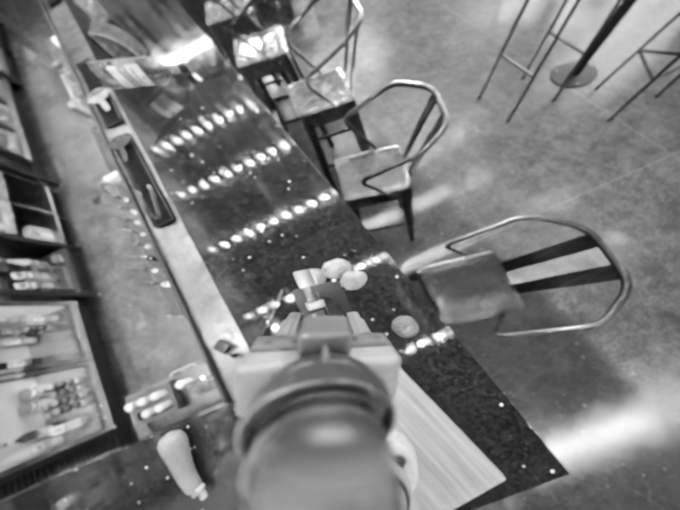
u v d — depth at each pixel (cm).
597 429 125.4
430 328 50.1
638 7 179.6
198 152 72.5
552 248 64.0
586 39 180.3
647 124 158.2
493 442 43.8
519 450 42.9
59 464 128.6
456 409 45.9
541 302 143.6
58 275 184.3
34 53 303.2
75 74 93.2
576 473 122.6
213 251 63.3
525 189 161.2
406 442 43.1
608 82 169.5
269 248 60.8
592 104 167.6
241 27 143.2
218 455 51.0
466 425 45.1
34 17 323.7
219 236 64.1
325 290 31.2
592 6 186.3
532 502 122.8
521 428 43.6
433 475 42.9
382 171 73.6
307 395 7.0
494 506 124.8
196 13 163.9
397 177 96.9
